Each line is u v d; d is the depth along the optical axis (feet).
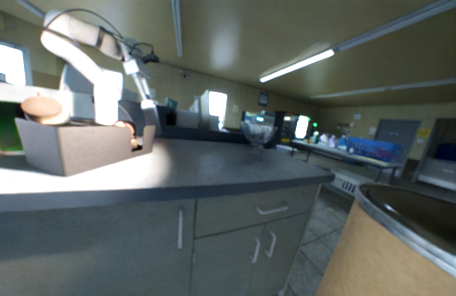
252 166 1.702
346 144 7.141
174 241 1.185
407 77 8.082
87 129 0.889
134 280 1.114
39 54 8.339
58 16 1.205
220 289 1.611
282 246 1.931
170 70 13.013
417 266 0.756
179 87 13.714
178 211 1.134
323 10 4.698
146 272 1.143
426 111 11.688
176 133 2.685
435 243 0.745
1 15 6.723
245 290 1.842
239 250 1.566
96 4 5.795
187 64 12.447
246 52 8.814
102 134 0.998
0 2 6.122
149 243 1.093
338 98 15.708
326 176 1.744
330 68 8.961
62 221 0.811
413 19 4.064
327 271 1.609
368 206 1.131
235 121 17.131
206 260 1.395
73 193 0.720
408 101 12.217
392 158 5.018
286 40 6.862
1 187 0.628
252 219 1.521
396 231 0.881
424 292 0.711
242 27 6.394
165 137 2.618
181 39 8.080
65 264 0.870
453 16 3.903
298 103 20.668
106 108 1.716
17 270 0.764
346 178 5.972
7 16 6.969
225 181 1.176
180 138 2.738
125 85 11.823
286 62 9.298
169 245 1.174
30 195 0.643
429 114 11.511
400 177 13.027
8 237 0.715
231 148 2.612
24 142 0.838
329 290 1.405
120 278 1.058
